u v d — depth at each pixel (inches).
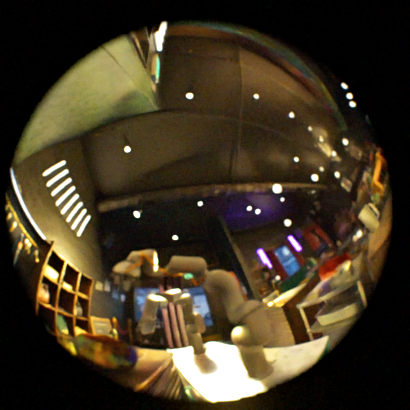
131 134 60.91
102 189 80.14
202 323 22.21
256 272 119.86
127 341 39.16
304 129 73.05
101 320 28.69
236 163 91.09
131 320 66.34
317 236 150.90
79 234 50.85
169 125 64.70
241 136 79.41
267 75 31.67
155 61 10.29
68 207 41.75
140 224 116.10
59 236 30.13
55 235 26.63
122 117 47.10
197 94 51.36
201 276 19.75
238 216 144.97
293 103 51.47
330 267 39.06
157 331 62.65
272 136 80.96
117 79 8.45
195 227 139.96
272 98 52.40
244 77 39.72
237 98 55.46
